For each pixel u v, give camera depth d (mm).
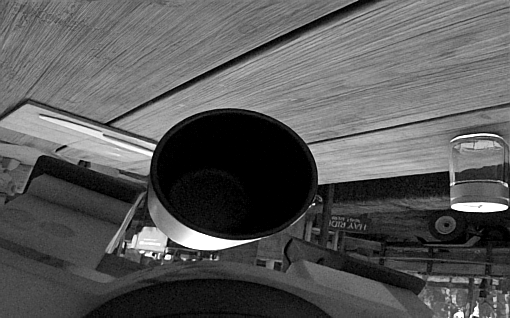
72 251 74
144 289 66
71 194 91
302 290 70
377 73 252
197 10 209
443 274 4953
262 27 218
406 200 2658
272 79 279
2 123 450
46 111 389
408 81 257
